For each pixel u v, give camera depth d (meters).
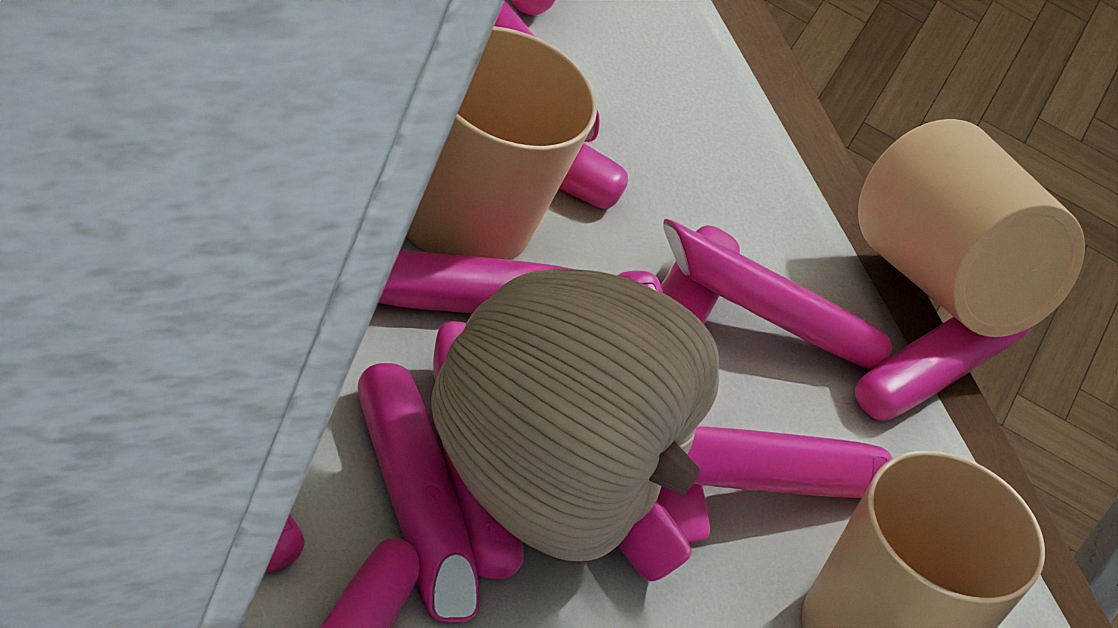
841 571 1.211
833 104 2.833
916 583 1.174
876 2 2.974
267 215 0.535
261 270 0.547
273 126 0.517
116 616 0.623
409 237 1.331
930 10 2.995
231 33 0.494
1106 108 2.977
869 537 1.187
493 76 1.344
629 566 1.239
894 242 1.385
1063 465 2.580
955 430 1.365
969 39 2.982
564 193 1.391
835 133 1.491
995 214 1.339
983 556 1.245
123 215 0.521
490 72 1.342
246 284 0.549
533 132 1.355
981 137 1.396
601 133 1.430
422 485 1.202
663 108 1.459
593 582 1.226
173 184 0.520
